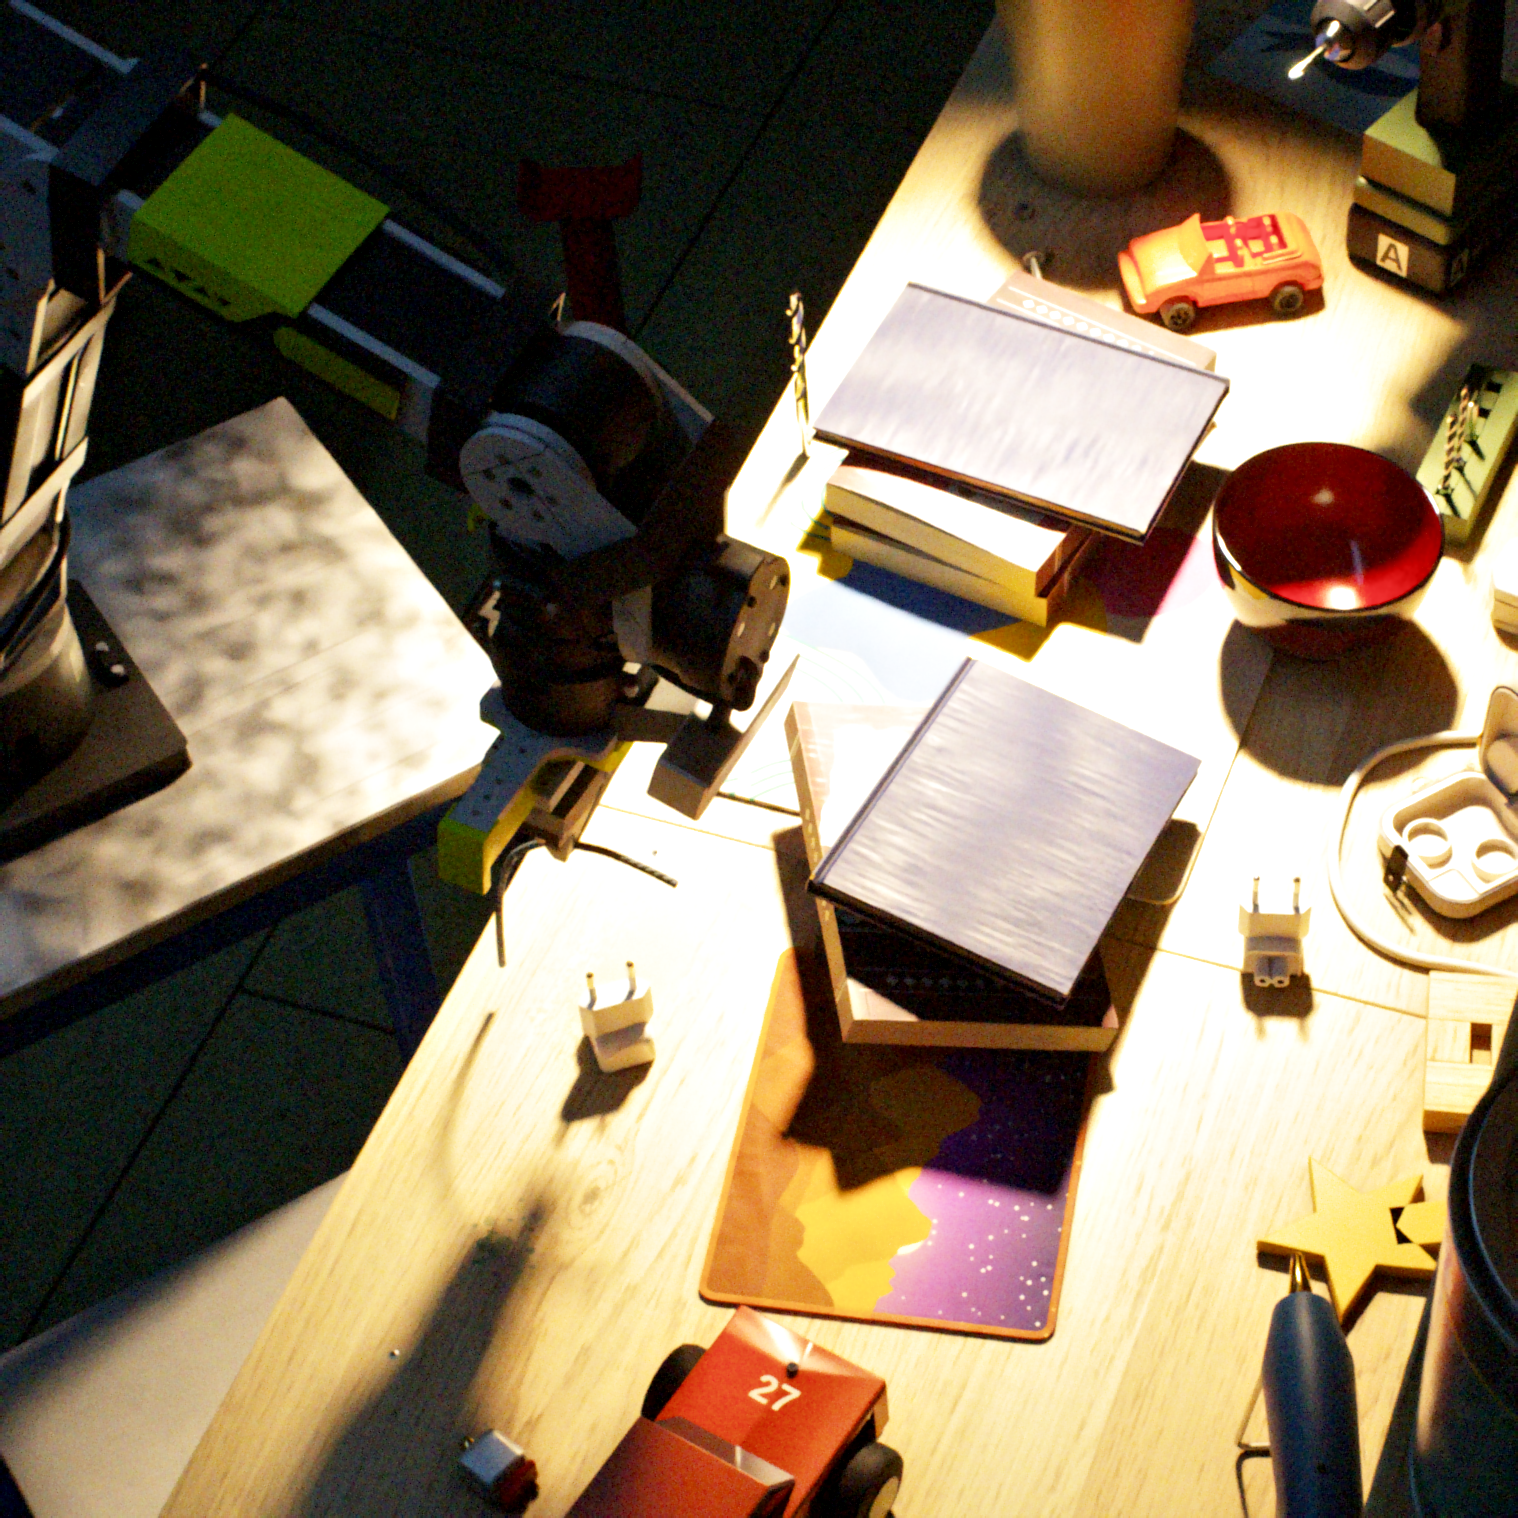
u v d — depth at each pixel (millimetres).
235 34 3584
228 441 1807
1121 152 1948
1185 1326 1466
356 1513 1411
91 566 1746
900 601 1754
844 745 1619
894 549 1756
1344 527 1748
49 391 1437
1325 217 1960
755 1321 1410
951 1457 1425
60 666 1606
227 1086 2671
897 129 3462
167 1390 2116
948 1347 1460
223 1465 1427
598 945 1609
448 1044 1572
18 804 1618
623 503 1336
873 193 3394
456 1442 1433
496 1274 1488
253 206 1289
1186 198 1973
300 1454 1430
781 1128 1535
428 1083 1557
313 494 1779
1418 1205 1495
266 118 3488
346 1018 2715
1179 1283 1480
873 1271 1484
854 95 3500
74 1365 2129
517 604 1333
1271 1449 1300
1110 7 1843
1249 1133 1533
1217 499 1691
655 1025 1578
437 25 3590
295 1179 2611
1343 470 1733
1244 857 1641
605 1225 1504
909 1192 1511
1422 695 1710
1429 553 1705
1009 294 1849
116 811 1634
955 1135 1531
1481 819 1650
